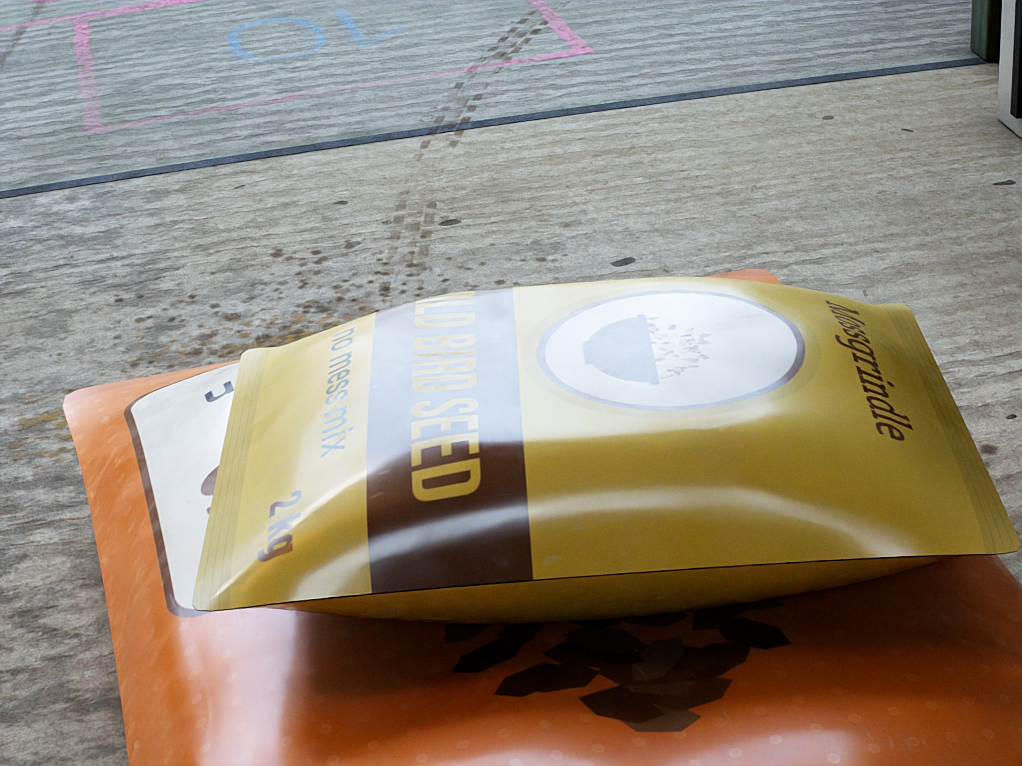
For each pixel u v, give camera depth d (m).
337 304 1.210
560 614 0.671
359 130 1.482
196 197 1.387
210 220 1.346
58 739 0.838
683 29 1.648
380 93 1.555
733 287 0.753
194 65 1.659
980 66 1.521
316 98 1.556
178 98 1.584
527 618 0.674
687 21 1.667
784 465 0.651
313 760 0.652
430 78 1.578
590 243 1.264
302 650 0.699
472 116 1.491
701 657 0.676
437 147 1.438
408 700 0.670
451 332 0.734
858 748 0.626
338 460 0.674
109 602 0.825
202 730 0.684
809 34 1.616
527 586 0.654
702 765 0.629
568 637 0.690
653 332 0.722
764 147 1.393
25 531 0.996
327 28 1.723
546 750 0.635
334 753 0.653
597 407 0.674
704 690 0.660
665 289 0.754
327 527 0.655
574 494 0.650
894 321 0.785
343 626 0.708
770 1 1.705
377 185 1.380
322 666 0.690
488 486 0.652
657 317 0.733
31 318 1.227
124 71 1.661
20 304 1.247
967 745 0.631
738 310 0.733
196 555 0.774
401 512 0.652
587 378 0.694
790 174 1.345
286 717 0.671
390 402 0.691
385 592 0.714
